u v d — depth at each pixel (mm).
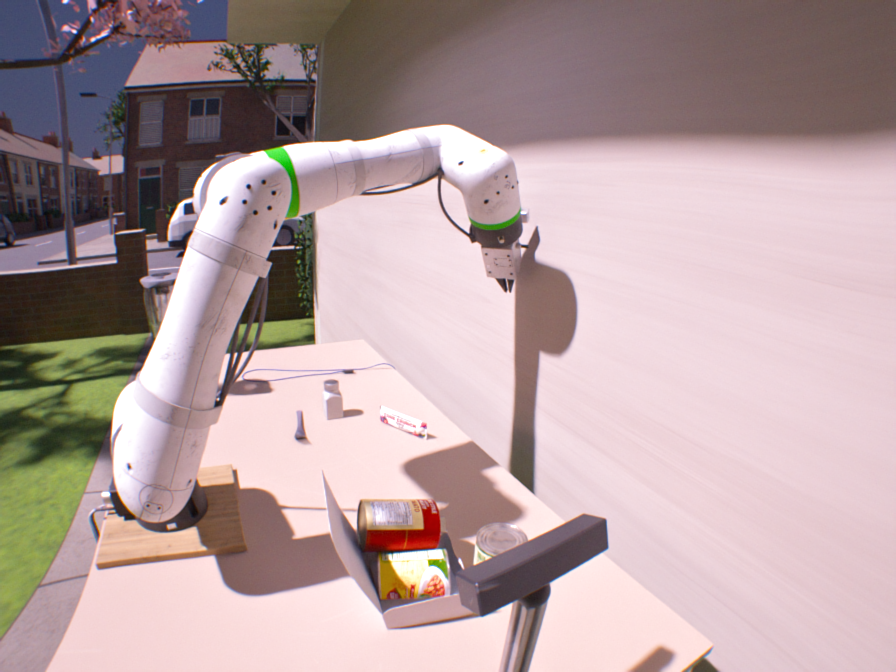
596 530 328
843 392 452
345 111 2428
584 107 837
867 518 430
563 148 912
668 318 722
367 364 1609
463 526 825
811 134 455
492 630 587
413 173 851
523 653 341
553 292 996
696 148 626
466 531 811
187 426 536
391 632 579
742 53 515
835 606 462
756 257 560
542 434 1071
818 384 483
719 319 630
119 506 693
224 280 532
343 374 1515
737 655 578
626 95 735
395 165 822
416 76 1536
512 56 1022
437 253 1505
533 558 297
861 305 428
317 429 1157
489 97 1137
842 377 453
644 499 785
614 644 544
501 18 1036
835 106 426
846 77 414
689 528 685
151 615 536
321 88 3004
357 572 574
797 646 502
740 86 531
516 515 857
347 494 905
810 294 487
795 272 505
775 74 480
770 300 546
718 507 633
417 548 661
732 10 513
